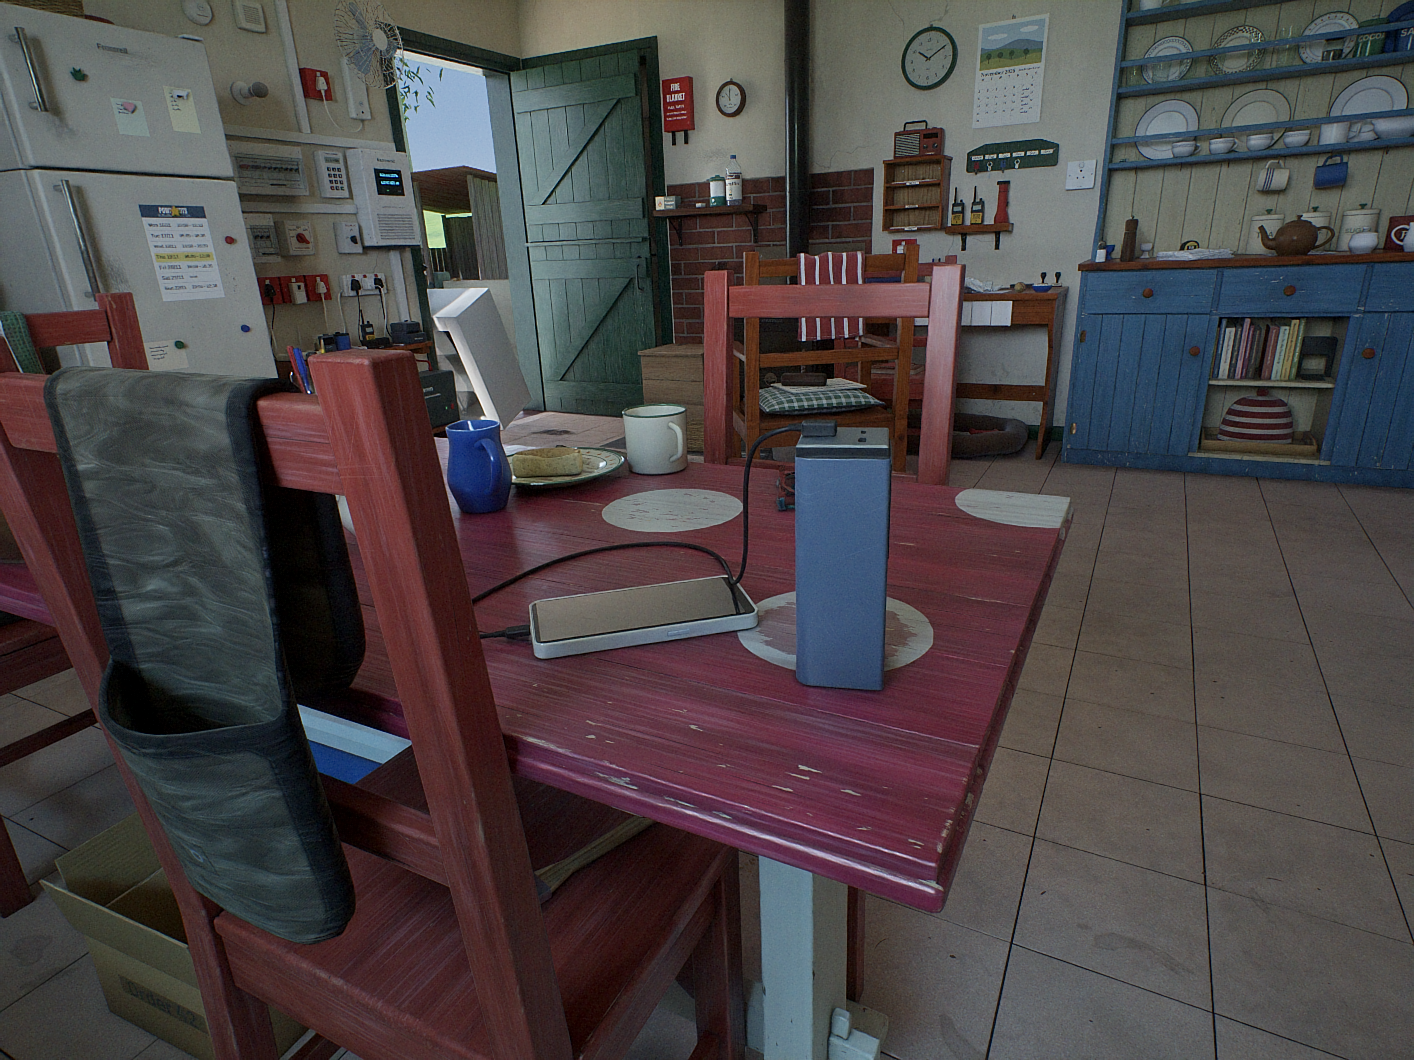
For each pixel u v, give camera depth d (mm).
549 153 4928
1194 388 3464
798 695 552
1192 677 1977
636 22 4596
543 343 5387
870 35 4065
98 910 1068
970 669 576
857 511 515
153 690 591
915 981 1205
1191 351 3395
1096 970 1213
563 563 803
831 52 4171
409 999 682
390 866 829
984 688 552
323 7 3842
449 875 535
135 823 1237
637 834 857
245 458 450
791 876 804
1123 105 3664
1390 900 1323
